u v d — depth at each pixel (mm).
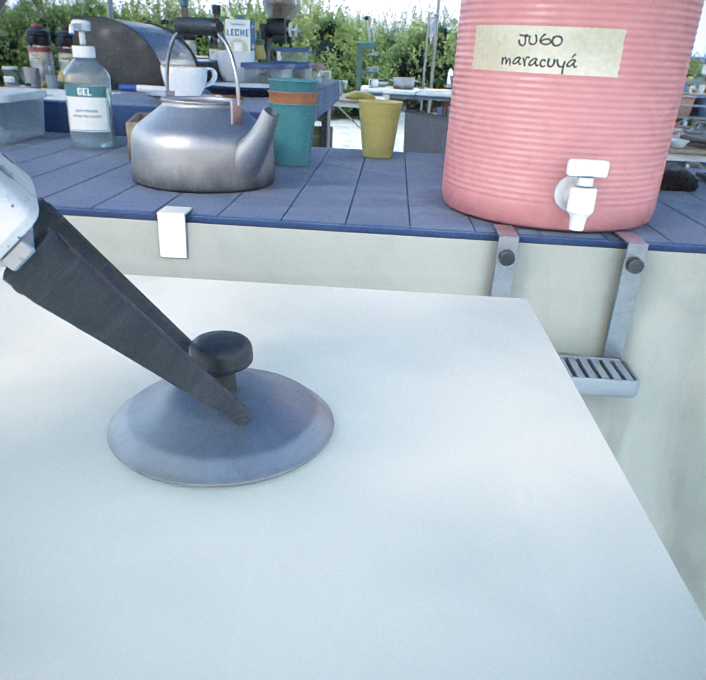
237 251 778
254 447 289
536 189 754
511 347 441
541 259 761
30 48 4211
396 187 988
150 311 340
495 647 216
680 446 854
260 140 853
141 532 259
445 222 797
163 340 257
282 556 250
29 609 222
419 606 231
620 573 251
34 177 931
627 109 714
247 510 274
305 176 1037
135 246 783
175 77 1378
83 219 774
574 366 761
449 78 10319
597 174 696
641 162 751
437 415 354
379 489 292
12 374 374
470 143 790
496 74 738
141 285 519
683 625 229
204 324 453
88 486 284
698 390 816
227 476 280
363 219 791
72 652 207
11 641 210
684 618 232
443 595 236
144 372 384
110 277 326
